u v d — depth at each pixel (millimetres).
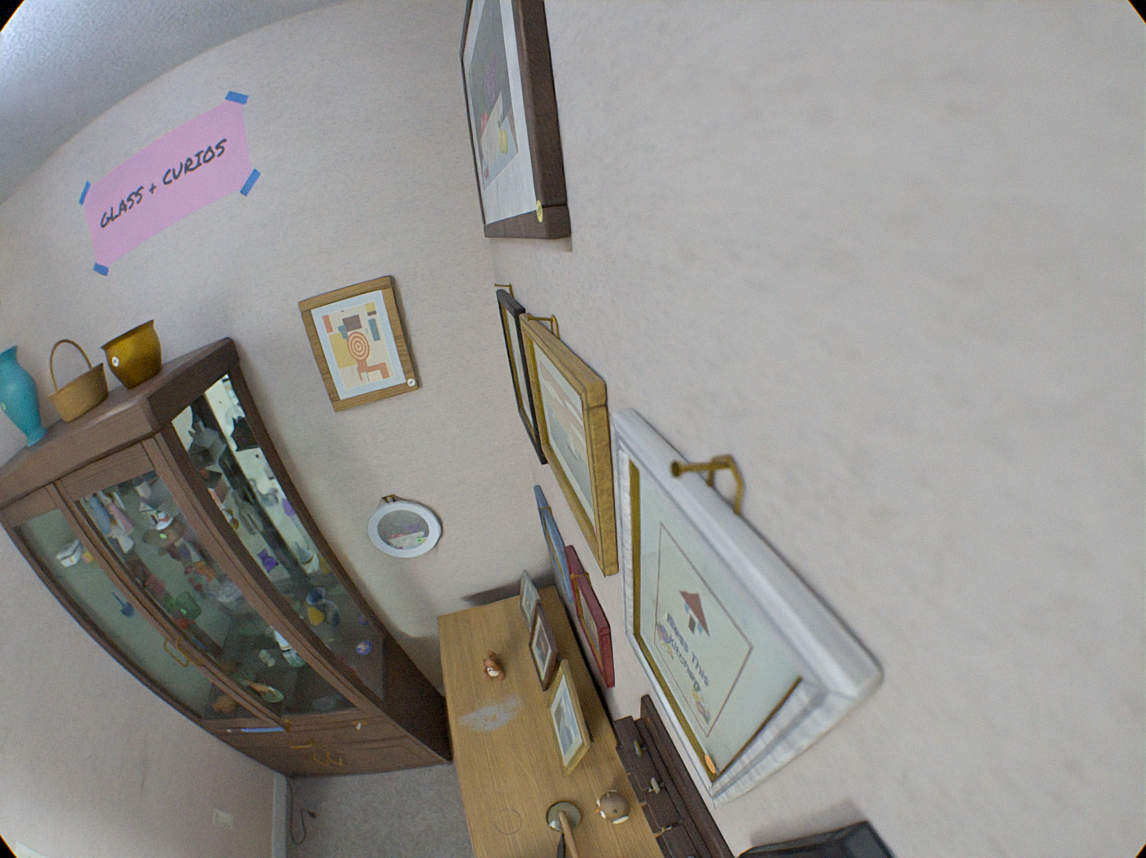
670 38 113
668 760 378
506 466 1186
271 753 1011
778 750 137
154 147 444
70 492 402
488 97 404
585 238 281
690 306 176
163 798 489
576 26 175
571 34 185
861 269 86
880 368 89
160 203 521
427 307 904
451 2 547
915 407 80
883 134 62
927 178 57
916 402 80
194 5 225
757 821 196
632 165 183
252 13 351
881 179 68
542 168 273
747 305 138
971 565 67
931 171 55
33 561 376
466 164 771
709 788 239
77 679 419
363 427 987
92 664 506
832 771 121
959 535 71
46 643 356
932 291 67
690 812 332
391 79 612
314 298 779
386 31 542
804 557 137
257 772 1023
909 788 77
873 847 79
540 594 1304
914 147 56
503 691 996
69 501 406
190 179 534
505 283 772
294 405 892
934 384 73
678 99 128
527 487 1246
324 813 1062
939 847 53
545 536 1140
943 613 75
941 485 76
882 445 94
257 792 944
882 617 99
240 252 674
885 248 76
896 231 71
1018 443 53
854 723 110
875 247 79
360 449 1011
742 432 163
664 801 356
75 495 410
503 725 902
